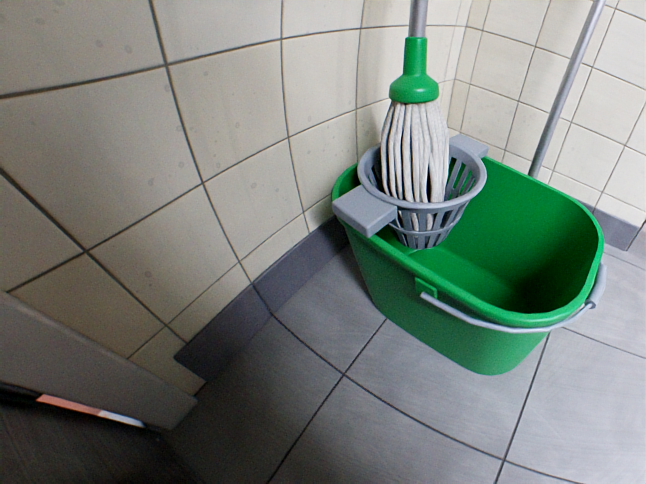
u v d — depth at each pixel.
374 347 0.429
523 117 0.749
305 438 0.263
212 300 0.240
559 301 0.491
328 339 0.400
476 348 0.379
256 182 0.289
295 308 0.407
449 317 0.348
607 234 0.866
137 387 0.115
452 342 0.401
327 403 0.321
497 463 0.355
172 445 0.139
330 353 0.384
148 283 0.142
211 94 0.176
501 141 0.802
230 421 0.212
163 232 0.157
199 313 0.217
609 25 0.578
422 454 0.327
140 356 0.128
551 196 0.518
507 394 0.455
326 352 0.381
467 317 0.299
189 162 0.175
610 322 0.656
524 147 0.795
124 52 0.077
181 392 0.173
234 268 0.279
